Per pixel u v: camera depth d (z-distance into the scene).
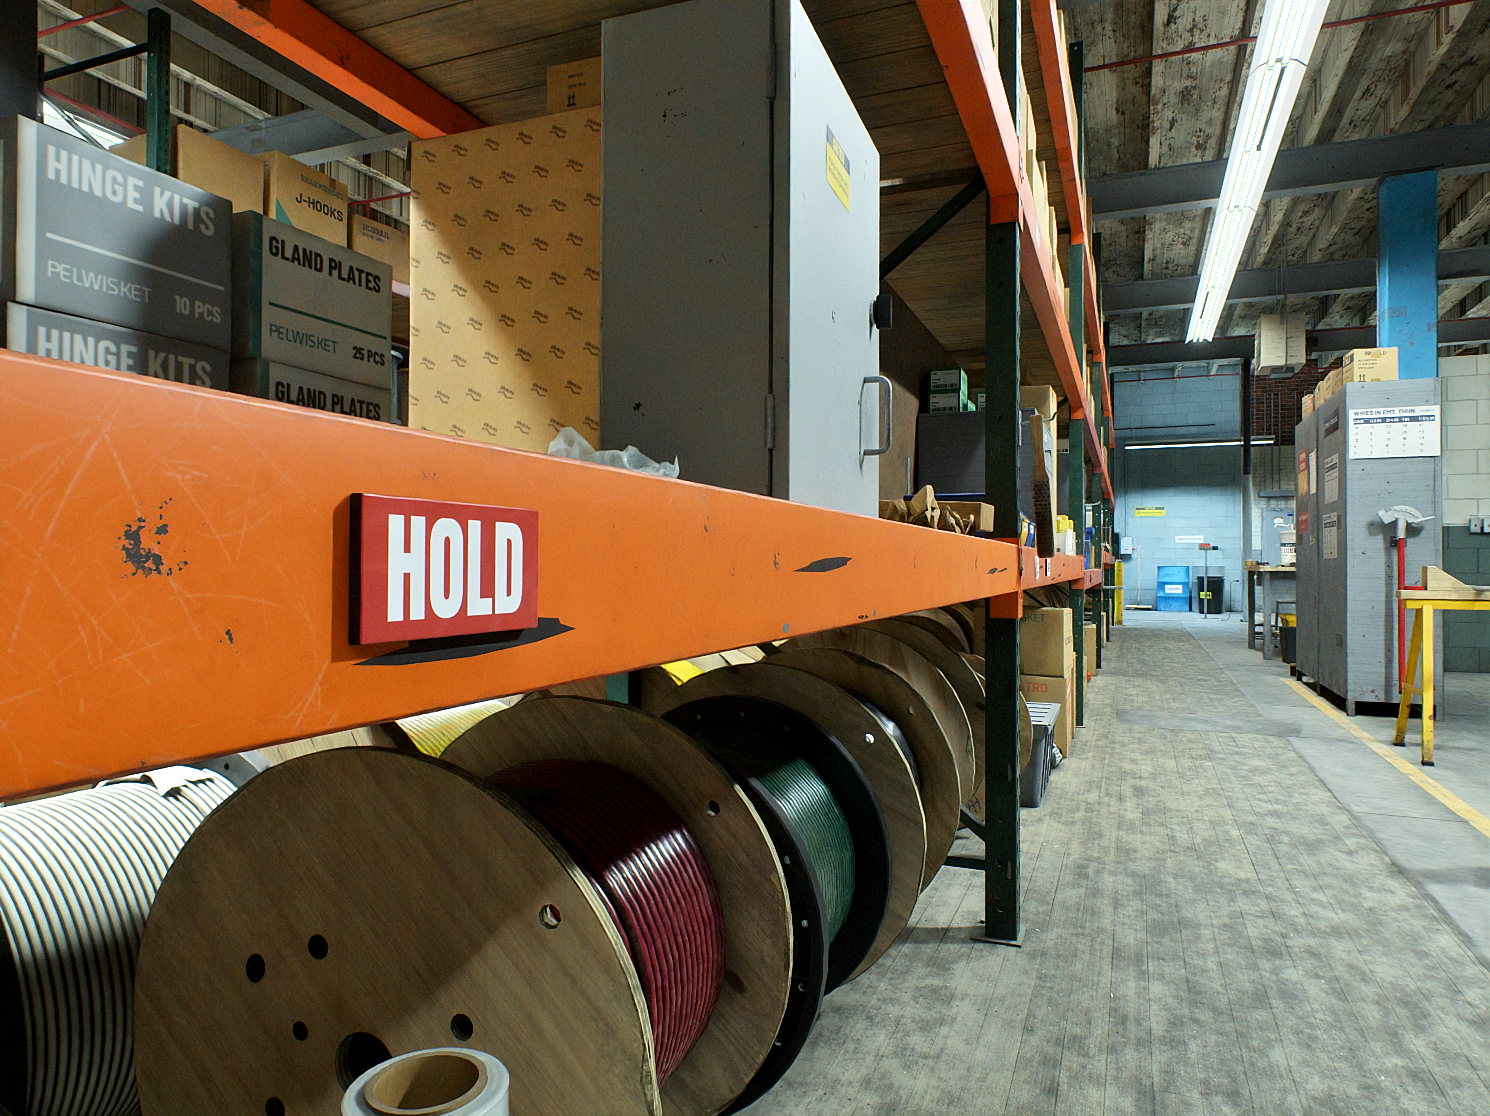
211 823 1.052
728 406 0.906
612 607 0.472
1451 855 2.822
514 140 1.607
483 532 0.368
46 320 0.678
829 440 1.022
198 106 7.825
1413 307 7.866
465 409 1.635
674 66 0.931
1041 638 4.271
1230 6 6.619
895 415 2.903
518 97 1.884
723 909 1.307
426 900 0.957
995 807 2.166
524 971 0.918
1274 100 5.985
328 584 0.305
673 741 1.335
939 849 2.122
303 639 0.296
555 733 1.398
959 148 2.104
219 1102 1.042
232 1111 1.036
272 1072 1.018
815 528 0.775
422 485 0.346
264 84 7.697
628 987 0.882
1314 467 6.441
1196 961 2.052
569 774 1.296
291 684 0.292
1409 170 7.866
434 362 1.661
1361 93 7.826
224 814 1.046
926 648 2.899
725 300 0.909
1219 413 18.315
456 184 1.649
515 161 1.605
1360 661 5.442
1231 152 6.694
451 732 1.823
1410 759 4.235
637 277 0.942
